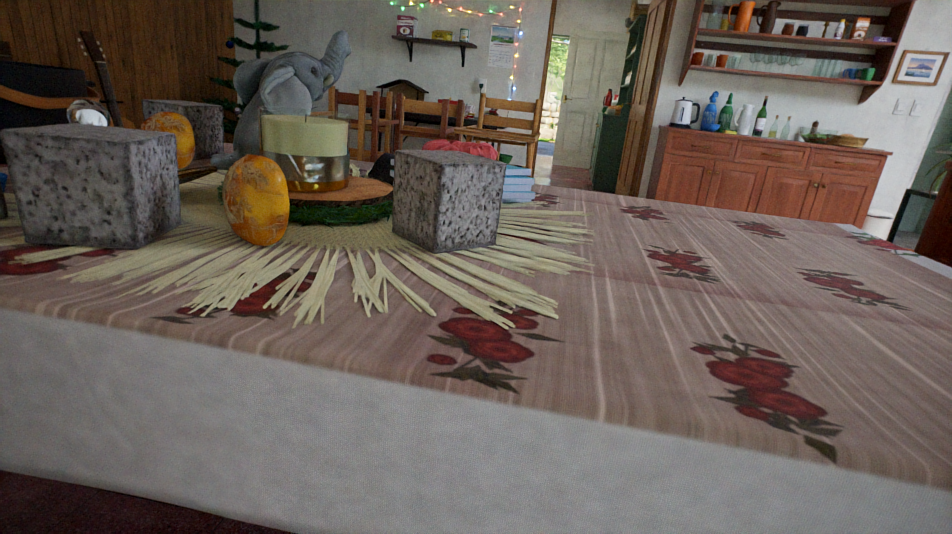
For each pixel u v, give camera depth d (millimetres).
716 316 487
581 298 495
